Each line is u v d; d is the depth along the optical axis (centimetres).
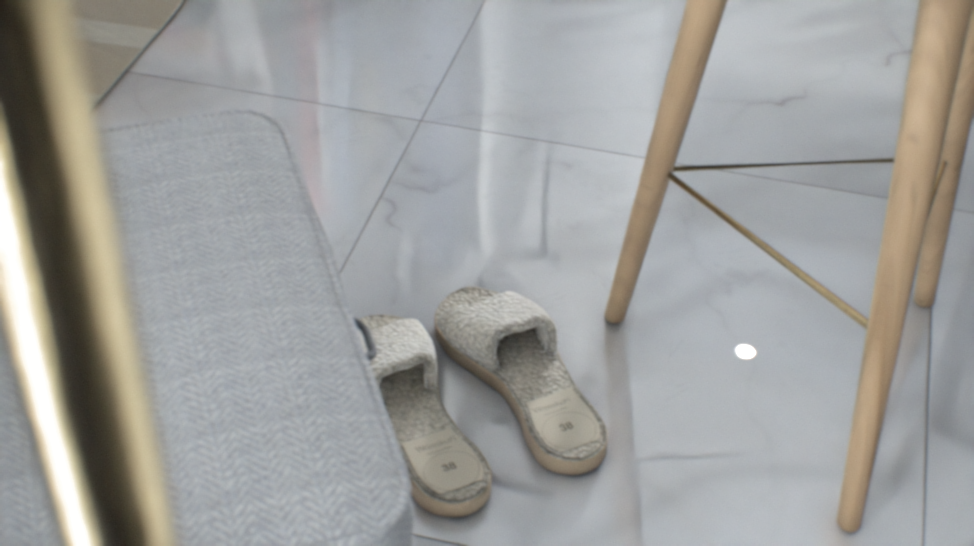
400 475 80.7
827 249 155.6
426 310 146.2
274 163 102.1
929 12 99.1
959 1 97.9
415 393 134.4
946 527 126.2
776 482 129.7
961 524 126.5
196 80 177.7
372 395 85.5
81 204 20.6
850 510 123.8
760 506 127.4
